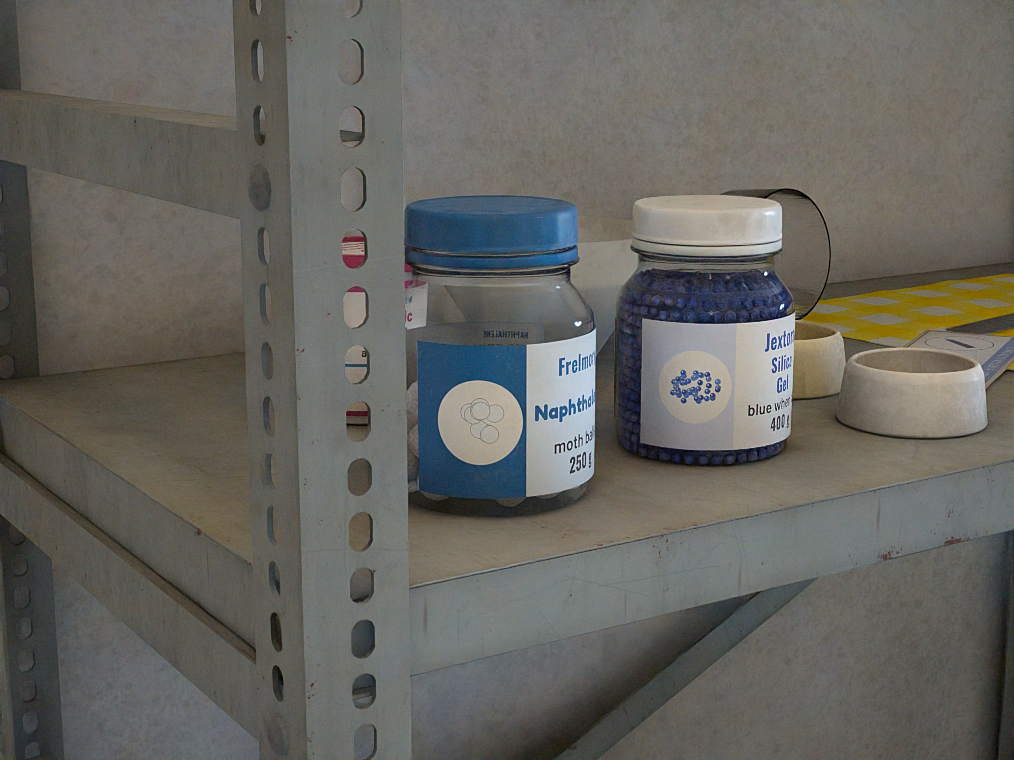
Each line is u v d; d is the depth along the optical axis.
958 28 1.269
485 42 1.043
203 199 0.574
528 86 1.066
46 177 0.907
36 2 0.887
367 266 0.527
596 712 1.197
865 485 0.686
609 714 1.169
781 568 0.662
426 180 1.038
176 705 1.011
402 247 0.532
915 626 1.370
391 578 0.554
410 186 1.032
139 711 0.998
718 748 1.272
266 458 0.549
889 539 0.694
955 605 1.393
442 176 1.044
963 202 1.307
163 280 0.955
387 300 0.533
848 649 1.331
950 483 0.708
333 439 0.532
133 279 0.945
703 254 0.699
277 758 0.571
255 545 0.565
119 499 0.707
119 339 0.947
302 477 0.528
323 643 0.544
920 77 1.256
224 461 0.725
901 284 1.202
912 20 1.241
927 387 0.757
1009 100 1.314
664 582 0.629
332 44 0.506
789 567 0.664
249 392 0.554
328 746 0.553
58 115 0.701
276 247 0.521
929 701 1.398
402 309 0.537
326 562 0.539
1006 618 1.434
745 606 1.222
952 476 0.708
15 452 0.841
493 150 1.061
